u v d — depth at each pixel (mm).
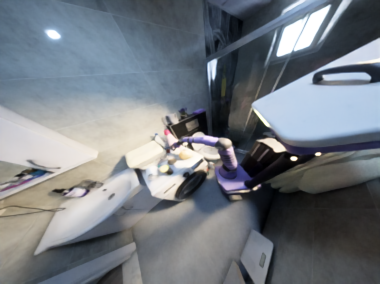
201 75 1006
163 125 979
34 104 423
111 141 713
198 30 760
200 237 809
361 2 652
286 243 508
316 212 467
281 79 1173
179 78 848
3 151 359
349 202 374
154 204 1048
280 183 736
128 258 782
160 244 824
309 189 528
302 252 412
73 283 468
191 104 1113
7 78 359
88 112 554
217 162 1565
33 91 407
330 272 304
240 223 833
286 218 621
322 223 413
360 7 663
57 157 467
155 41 608
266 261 521
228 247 726
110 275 729
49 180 580
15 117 376
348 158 375
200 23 744
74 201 673
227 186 656
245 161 683
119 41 505
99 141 661
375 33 689
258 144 484
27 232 490
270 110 186
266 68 704
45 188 585
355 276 259
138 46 565
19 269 400
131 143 832
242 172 730
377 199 312
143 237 893
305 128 104
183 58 785
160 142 925
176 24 641
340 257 305
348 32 744
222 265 659
